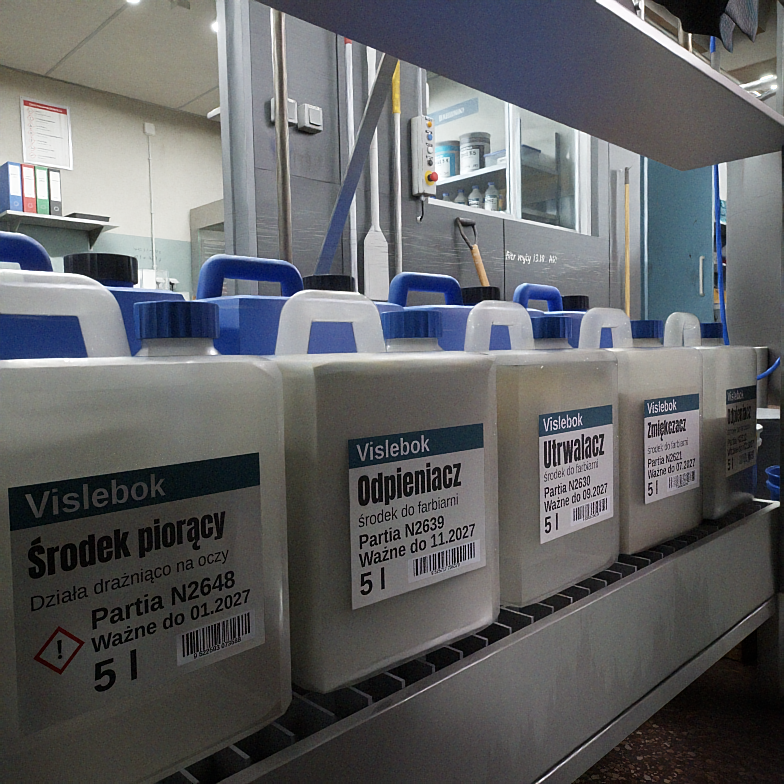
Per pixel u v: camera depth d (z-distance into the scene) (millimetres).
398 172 2714
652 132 892
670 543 814
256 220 2303
